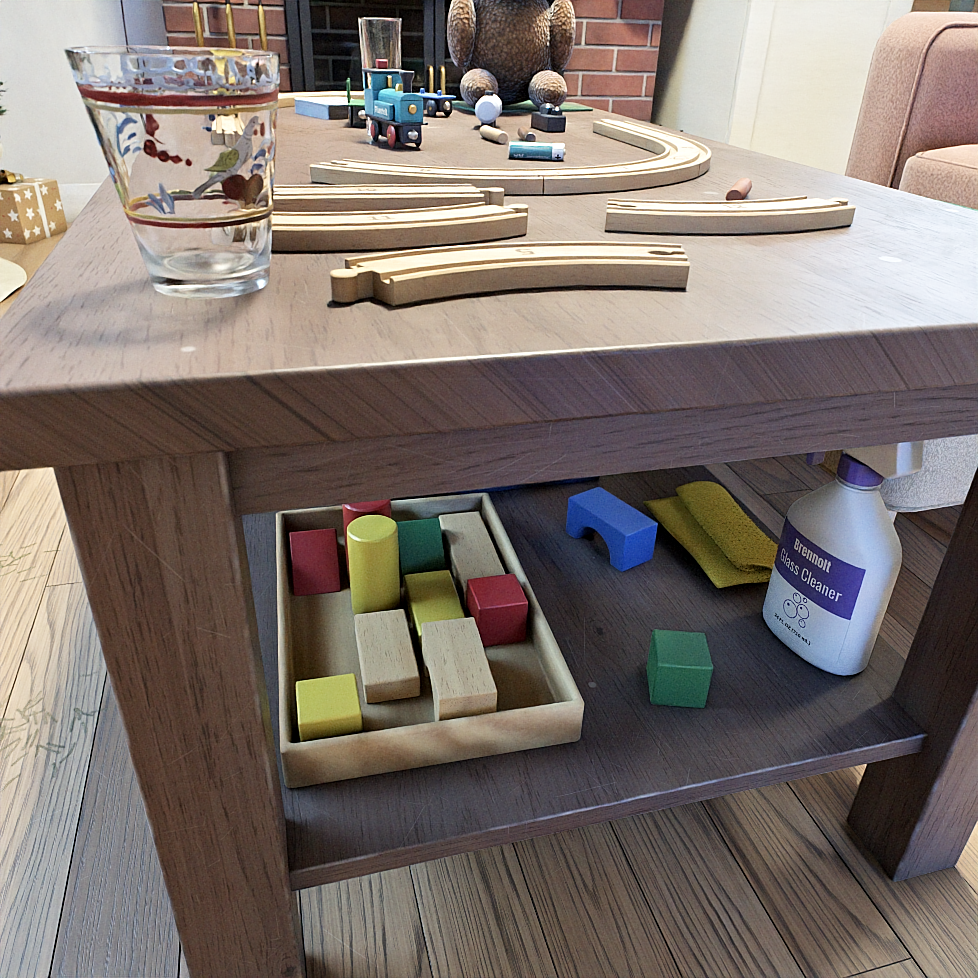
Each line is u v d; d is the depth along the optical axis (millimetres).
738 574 720
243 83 307
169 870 412
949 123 1251
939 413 428
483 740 537
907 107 1240
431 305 350
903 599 948
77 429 271
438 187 528
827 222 511
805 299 376
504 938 582
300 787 519
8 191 2141
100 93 299
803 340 333
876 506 579
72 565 952
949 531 1081
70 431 271
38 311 327
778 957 577
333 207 493
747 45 2184
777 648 651
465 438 359
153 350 294
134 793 679
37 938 571
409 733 518
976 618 524
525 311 347
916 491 759
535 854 642
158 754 373
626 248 400
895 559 576
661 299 369
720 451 401
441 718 538
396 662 587
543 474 379
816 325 344
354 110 883
